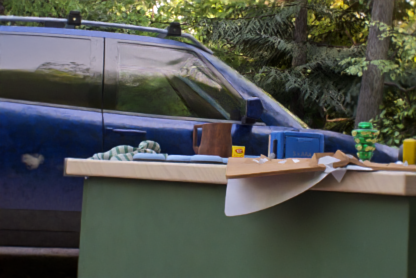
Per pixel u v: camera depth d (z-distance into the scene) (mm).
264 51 14130
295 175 762
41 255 6752
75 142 5283
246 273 820
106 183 997
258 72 13018
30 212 5194
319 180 736
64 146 5266
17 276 5482
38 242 5237
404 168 734
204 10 14668
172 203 908
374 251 716
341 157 735
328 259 750
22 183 5194
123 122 5383
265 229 808
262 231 810
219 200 857
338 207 748
